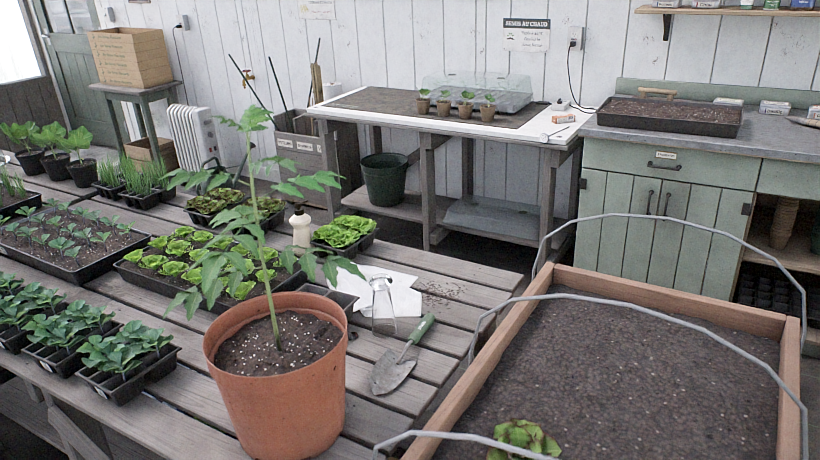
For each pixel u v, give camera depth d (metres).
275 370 1.087
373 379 1.313
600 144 2.488
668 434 1.161
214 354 1.138
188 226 1.923
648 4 2.753
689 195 2.396
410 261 1.820
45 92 5.484
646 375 1.310
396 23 3.460
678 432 1.167
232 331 1.199
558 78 3.106
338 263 1.011
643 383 1.284
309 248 1.036
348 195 3.678
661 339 1.425
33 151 2.716
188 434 1.212
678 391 1.260
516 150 3.397
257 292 1.603
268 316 1.238
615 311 1.540
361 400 1.280
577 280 1.632
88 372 1.331
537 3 3.006
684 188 2.386
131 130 5.202
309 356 1.110
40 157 2.663
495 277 1.714
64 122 5.687
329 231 1.842
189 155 4.420
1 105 5.187
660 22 2.758
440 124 2.867
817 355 2.455
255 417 1.059
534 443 1.099
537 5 3.010
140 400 1.309
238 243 1.854
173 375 1.381
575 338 1.446
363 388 1.314
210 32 4.249
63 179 2.597
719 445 1.124
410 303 1.607
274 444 1.094
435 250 3.298
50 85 5.511
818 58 2.520
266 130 4.361
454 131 2.839
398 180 3.431
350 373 1.361
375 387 1.299
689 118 2.364
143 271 1.737
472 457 1.124
